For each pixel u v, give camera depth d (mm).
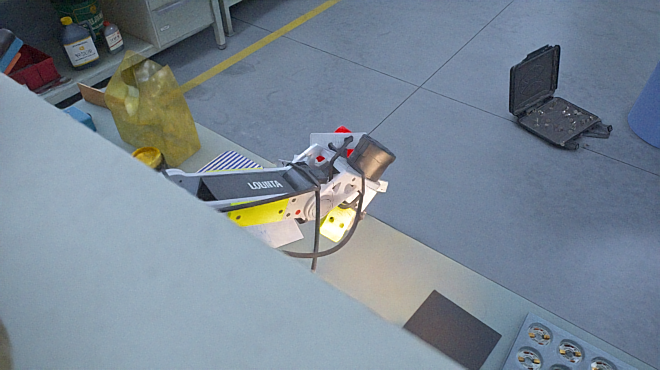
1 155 239
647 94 2373
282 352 162
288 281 183
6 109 268
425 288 891
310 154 660
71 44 2472
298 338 166
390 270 921
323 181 616
